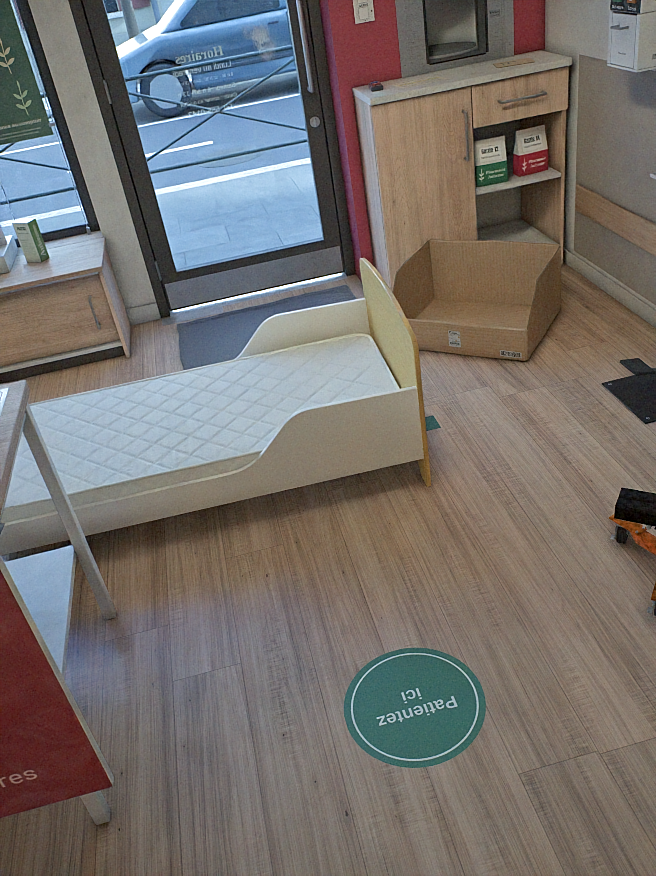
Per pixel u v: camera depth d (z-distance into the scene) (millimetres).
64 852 1685
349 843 1608
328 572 2286
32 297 3492
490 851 1552
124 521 2414
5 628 426
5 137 3559
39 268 3530
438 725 1806
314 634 2095
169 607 2264
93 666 2118
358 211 3778
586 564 2159
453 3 3721
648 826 1547
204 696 1977
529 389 2951
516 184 3589
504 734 1762
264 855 1614
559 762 1687
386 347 2725
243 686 1985
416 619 2085
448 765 1720
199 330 3841
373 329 2920
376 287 2654
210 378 2848
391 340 2597
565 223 3778
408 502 2499
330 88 3644
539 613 2039
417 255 3490
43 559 2091
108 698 2018
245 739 1854
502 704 1828
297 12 3458
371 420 2378
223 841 1652
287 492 2640
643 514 1957
